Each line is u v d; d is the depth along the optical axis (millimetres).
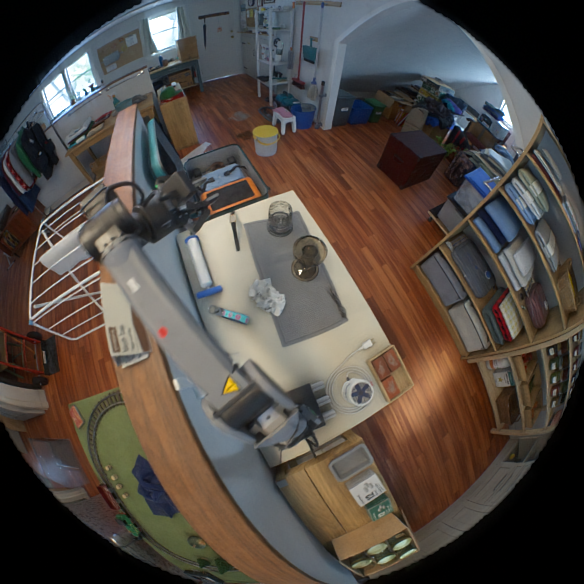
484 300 1091
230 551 171
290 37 1621
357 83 2395
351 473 449
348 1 687
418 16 474
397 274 1588
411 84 2323
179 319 214
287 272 742
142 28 1333
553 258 467
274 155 2083
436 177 2101
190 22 1743
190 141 2121
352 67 1833
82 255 713
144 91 1497
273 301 678
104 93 1217
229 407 213
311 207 1811
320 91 1855
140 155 632
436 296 1428
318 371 625
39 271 1548
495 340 963
